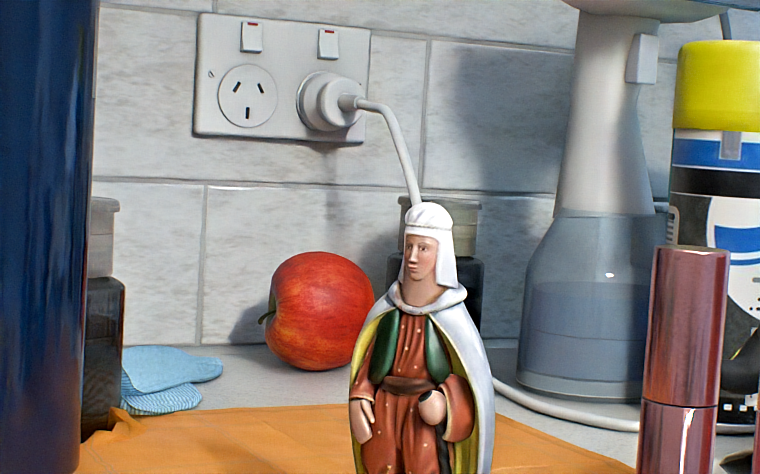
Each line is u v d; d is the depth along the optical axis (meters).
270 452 0.570
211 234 0.824
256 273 0.841
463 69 0.896
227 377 0.736
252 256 0.839
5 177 0.470
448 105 0.893
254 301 0.842
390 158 0.877
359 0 0.855
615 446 0.628
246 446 0.578
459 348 0.397
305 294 0.741
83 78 0.490
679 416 0.324
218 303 0.831
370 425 0.412
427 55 0.884
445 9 0.885
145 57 0.794
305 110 0.824
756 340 0.444
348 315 0.746
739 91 0.650
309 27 0.831
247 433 0.602
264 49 0.819
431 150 0.891
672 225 0.682
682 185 0.674
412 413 0.403
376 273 0.881
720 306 0.324
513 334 0.937
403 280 0.409
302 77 0.832
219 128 0.810
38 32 0.471
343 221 0.866
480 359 0.397
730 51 0.651
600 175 0.747
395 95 0.874
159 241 0.810
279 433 0.604
